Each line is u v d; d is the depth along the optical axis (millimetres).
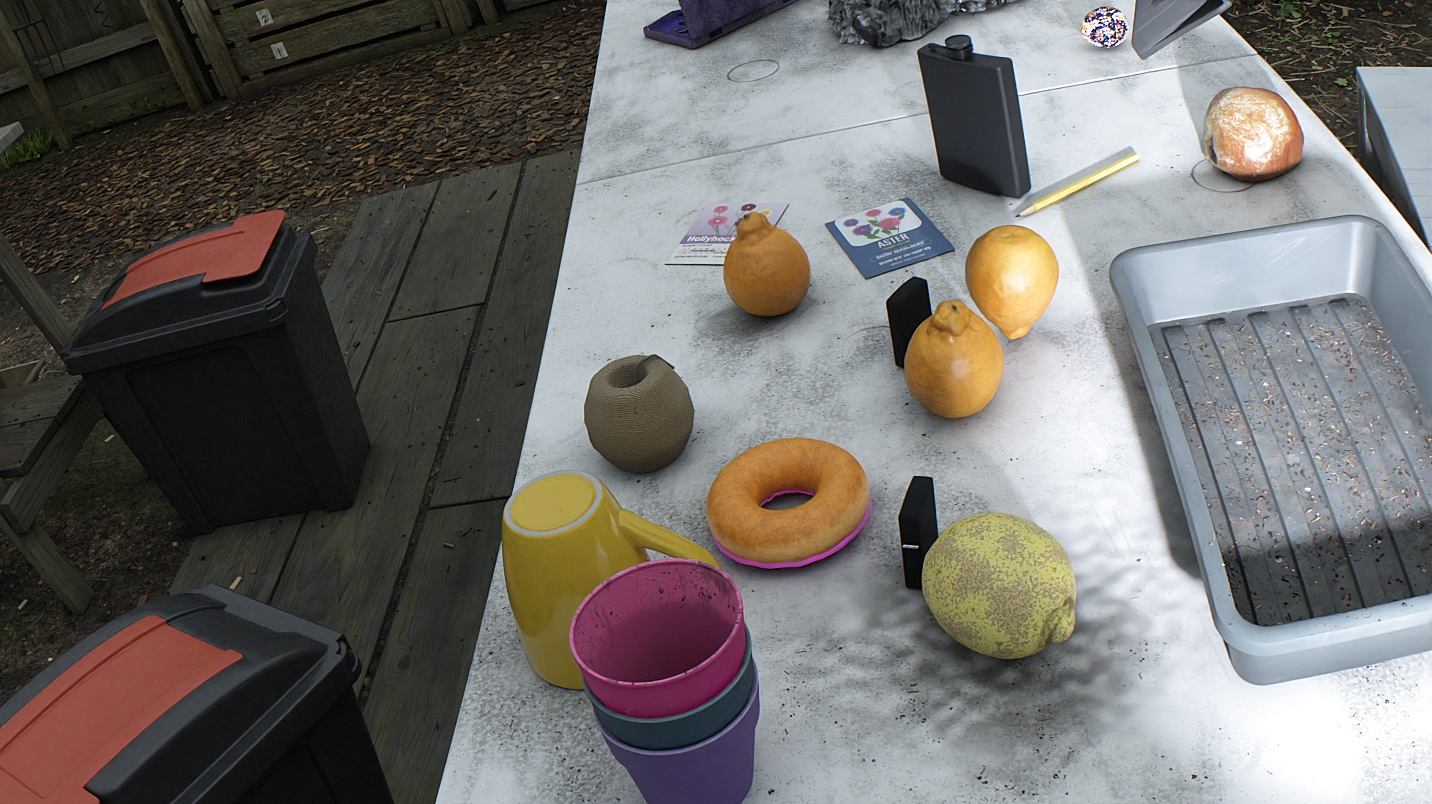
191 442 2310
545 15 4286
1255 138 773
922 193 999
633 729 561
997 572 562
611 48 1581
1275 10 2330
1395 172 824
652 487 843
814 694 637
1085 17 1063
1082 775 509
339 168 3776
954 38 905
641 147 1296
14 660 2309
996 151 918
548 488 715
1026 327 778
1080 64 1063
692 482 829
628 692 547
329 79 4621
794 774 600
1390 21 2053
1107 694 537
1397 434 535
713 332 964
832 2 1350
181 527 2486
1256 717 472
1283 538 541
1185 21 553
